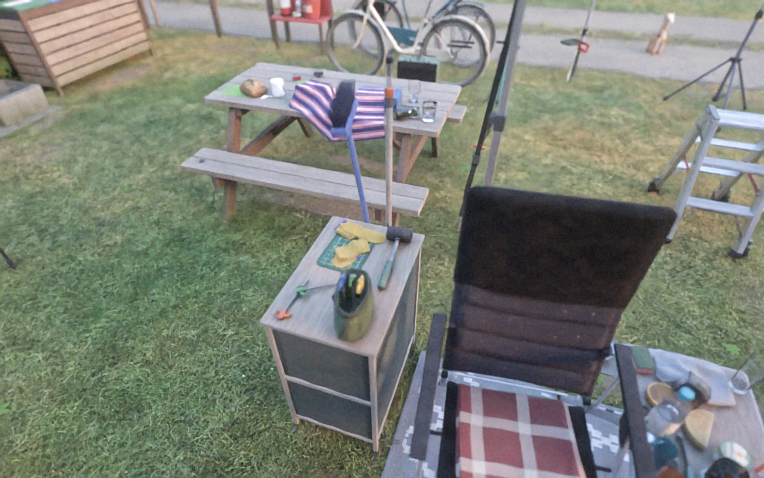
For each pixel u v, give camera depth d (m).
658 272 2.625
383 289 1.522
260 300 2.471
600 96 4.622
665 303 2.440
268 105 2.735
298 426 1.903
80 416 1.959
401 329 1.787
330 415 1.755
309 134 3.938
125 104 4.548
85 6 4.760
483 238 1.258
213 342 2.252
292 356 1.543
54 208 3.164
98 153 3.773
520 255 1.267
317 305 1.481
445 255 2.753
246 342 2.258
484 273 1.347
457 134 3.996
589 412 1.580
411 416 1.943
